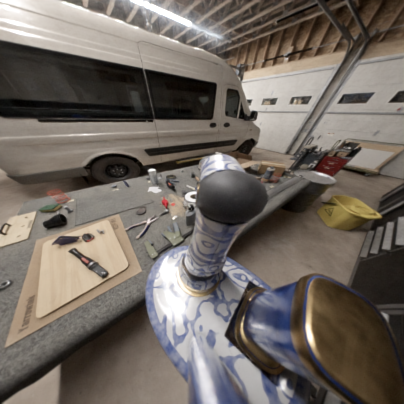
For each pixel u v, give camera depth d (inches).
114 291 20.25
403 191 74.07
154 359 30.19
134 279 21.79
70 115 61.22
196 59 78.04
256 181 5.85
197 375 5.11
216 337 13.41
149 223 32.08
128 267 23.29
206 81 87.41
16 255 24.65
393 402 4.77
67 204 38.24
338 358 5.60
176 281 17.73
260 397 10.65
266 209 39.47
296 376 11.60
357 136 138.41
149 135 86.23
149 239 28.70
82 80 99.47
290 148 193.75
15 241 26.88
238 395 3.39
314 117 159.66
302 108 162.50
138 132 81.57
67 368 28.76
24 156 61.02
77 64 54.87
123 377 28.02
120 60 60.87
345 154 90.96
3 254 24.73
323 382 5.36
